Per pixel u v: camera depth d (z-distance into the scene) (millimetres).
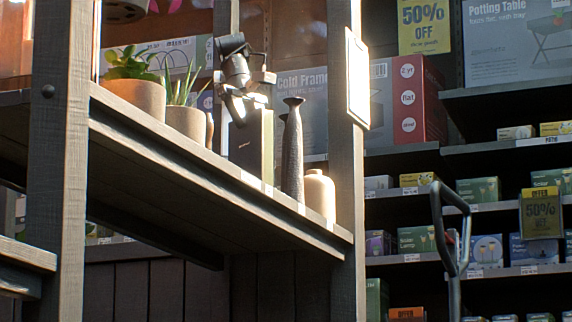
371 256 6126
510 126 6408
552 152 6045
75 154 2240
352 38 3592
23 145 2604
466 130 6477
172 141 2585
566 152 6045
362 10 6828
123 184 2884
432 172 6118
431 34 6387
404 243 6087
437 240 4069
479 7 6158
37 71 2270
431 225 6061
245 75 3362
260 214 2993
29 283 2123
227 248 3512
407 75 6219
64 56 2258
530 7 6072
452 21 6639
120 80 2669
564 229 5857
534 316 5801
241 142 3316
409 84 6204
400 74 6233
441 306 6325
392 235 6493
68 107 2235
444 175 6469
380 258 6045
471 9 6170
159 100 2694
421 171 6466
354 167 3530
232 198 2864
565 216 6057
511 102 6194
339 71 3607
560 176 5892
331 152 3561
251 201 2954
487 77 6066
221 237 3390
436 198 4058
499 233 6306
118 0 2850
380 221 6531
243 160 3297
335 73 3610
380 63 6284
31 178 2225
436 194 4058
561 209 5775
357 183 3535
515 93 6070
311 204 3384
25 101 2353
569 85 5965
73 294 2191
